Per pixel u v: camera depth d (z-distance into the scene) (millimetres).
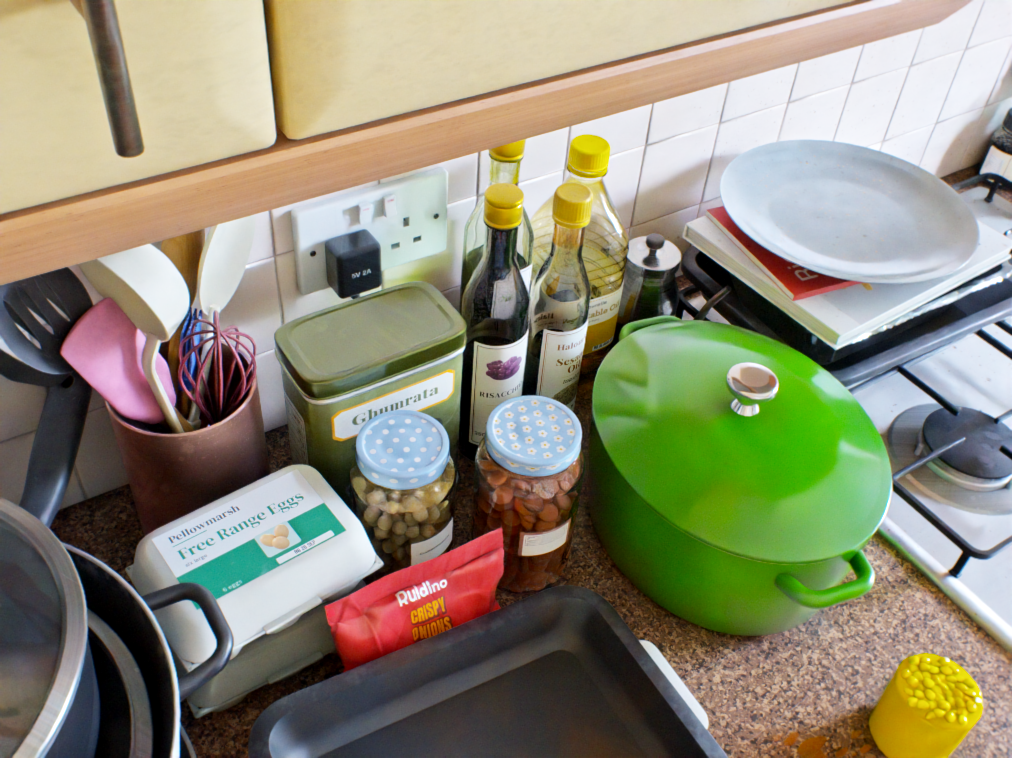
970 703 730
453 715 718
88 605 618
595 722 729
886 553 916
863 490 794
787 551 753
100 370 716
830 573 778
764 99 1080
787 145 1096
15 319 686
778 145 1094
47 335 698
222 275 801
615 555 871
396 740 698
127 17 353
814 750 772
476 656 741
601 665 759
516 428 778
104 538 876
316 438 806
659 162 1049
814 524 765
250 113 405
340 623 717
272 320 893
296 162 437
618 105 546
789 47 582
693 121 1038
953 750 751
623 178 1033
